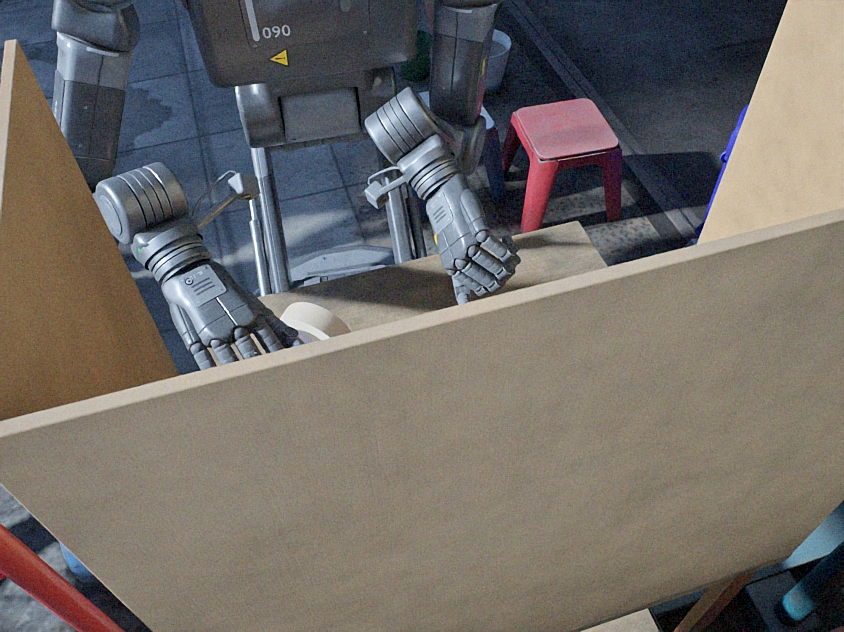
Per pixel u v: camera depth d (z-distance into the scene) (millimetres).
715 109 2440
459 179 837
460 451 366
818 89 565
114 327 482
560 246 1049
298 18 913
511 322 296
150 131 2429
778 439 492
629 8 2869
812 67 566
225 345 698
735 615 1410
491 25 1025
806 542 1424
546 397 351
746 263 316
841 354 419
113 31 865
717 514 578
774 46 599
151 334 599
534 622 654
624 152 2303
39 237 373
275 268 1469
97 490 296
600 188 2201
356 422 317
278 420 298
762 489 565
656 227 2090
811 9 552
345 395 299
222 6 881
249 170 2289
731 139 1722
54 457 272
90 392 393
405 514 402
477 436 360
